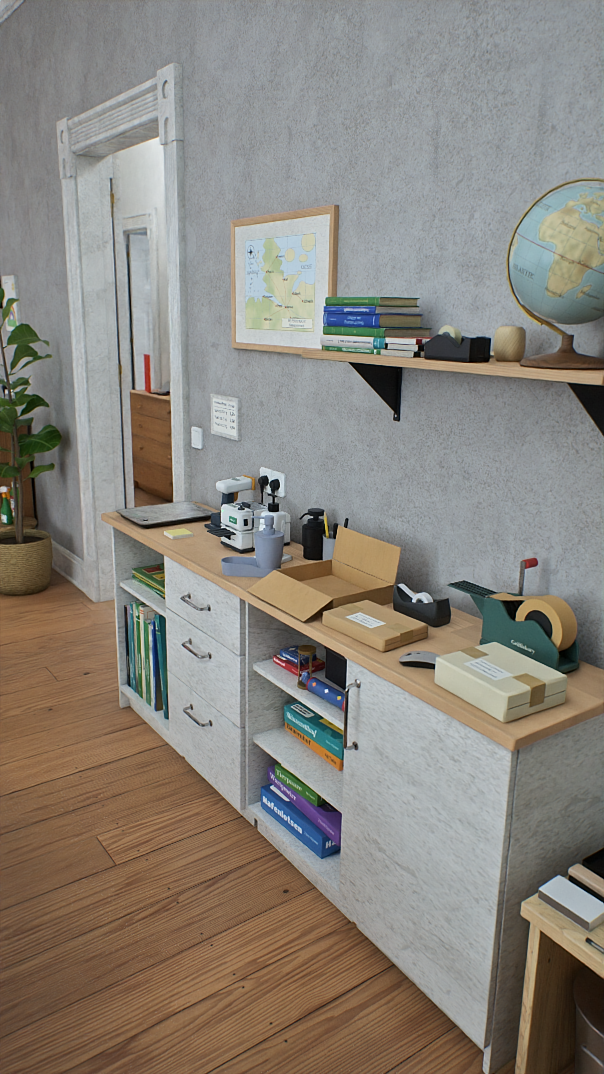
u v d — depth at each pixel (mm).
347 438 2421
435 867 1717
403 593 2072
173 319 3196
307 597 2053
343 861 2008
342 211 2294
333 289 2356
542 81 1710
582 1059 1582
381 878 1885
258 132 2575
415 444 2181
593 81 1617
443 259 2006
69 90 3753
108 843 2415
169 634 2690
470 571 2080
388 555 2143
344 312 2035
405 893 1817
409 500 2233
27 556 4392
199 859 2351
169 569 2617
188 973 1950
